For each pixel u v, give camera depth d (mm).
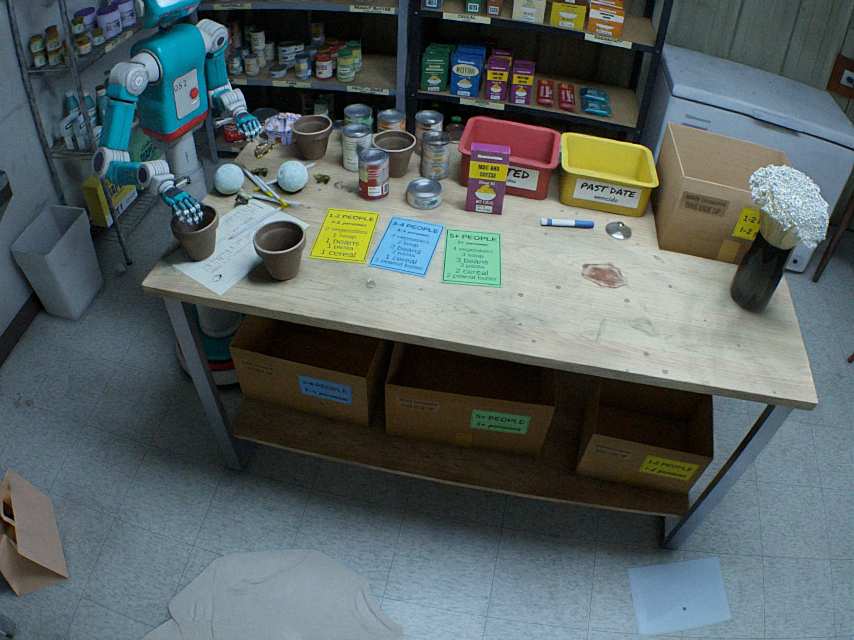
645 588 1718
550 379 1794
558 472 1787
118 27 2087
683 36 2664
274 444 1805
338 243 1421
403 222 1485
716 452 2077
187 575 1676
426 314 1283
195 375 1582
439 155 1563
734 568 1758
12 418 1987
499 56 2708
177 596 1614
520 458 1816
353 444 1822
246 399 1908
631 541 1838
